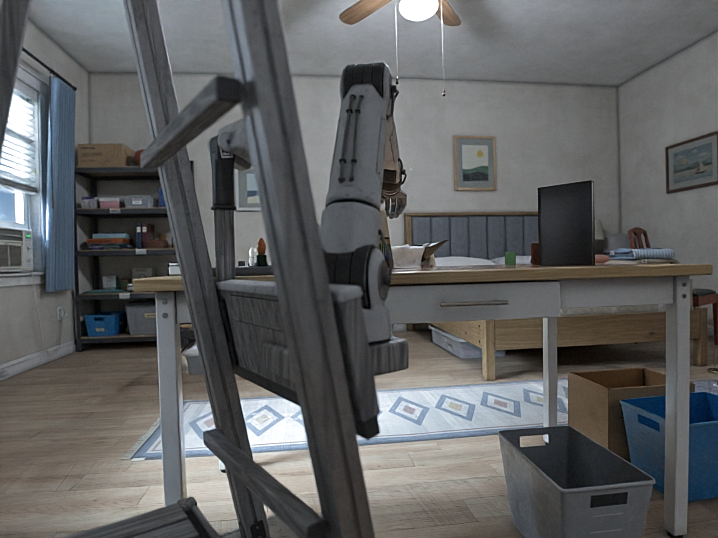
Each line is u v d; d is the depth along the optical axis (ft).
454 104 16.200
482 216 16.210
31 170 11.585
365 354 1.890
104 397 8.615
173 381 3.282
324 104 15.626
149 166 2.654
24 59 11.124
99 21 11.580
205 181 15.183
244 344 2.812
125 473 5.410
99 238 13.796
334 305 1.865
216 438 2.804
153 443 6.297
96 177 14.607
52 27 11.754
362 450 5.978
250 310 2.585
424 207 16.133
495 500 4.635
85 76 14.434
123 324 14.266
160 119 2.698
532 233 16.419
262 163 1.685
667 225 14.830
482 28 12.531
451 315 3.468
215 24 11.979
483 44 13.490
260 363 2.665
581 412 5.853
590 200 4.062
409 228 15.859
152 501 4.747
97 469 5.518
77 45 12.800
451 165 16.227
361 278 2.302
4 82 2.257
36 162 11.736
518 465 3.895
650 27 12.500
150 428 6.930
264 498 2.172
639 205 16.079
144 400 8.391
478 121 16.323
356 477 1.872
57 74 11.885
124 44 12.872
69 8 10.914
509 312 3.525
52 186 11.619
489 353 9.195
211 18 11.673
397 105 15.944
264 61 1.620
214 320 2.902
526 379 9.259
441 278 3.398
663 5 11.363
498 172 16.451
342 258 2.375
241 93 1.702
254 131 1.696
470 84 16.260
